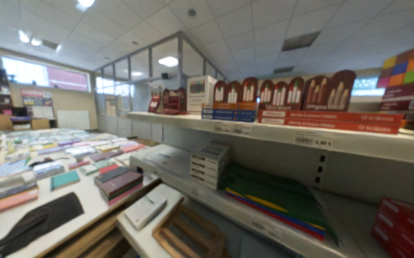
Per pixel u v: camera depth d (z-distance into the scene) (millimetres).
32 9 1850
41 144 1653
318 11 1673
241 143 598
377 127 206
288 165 498
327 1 1521
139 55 3315
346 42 2346
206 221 658
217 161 406
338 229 295
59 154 1374
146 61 3720
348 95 307
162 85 717
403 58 285
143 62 3814
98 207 679
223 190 422
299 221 290
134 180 818
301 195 354
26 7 1816
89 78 4890
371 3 1523
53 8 1814
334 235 262
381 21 1801
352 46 2471
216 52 2964
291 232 283
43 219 576
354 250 250
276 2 1565
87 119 4910
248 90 438
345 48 2554
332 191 432
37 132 2783
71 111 4466
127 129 3798
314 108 346
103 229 664
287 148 493
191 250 504
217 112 368
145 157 653
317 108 342
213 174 420
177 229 621
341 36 2176
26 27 2297
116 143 1811
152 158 644
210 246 522
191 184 450
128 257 757
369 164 377
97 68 4596
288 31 2103
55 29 2320
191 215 671
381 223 265
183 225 611
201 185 445
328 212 345
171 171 537
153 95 754
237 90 460
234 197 382
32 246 480
